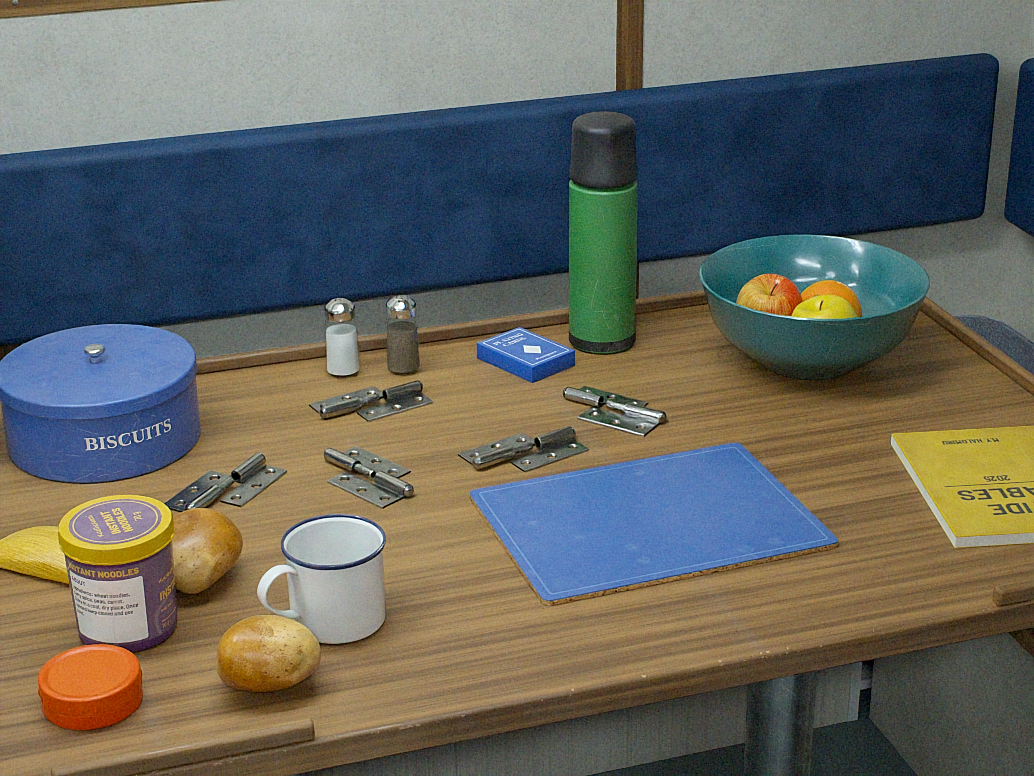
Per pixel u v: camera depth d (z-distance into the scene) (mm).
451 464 1840
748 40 2652
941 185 2795
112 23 2368
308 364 2061
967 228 2902
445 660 1525
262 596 1517
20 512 1762
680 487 1778
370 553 1587
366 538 1583
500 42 2539
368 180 2509
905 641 1569
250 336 2605
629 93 2590
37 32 2344
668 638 1551
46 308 2445
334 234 2527
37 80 2369
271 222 2492
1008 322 2965
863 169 2741
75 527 1521
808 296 2042
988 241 2924
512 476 1815
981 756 2380
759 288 2015
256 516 1749
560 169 2590
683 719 2586
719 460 1827
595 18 2567
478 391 1992
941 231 2889
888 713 2625
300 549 1580
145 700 1479
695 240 2703
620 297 2049
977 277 2947
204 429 1917
